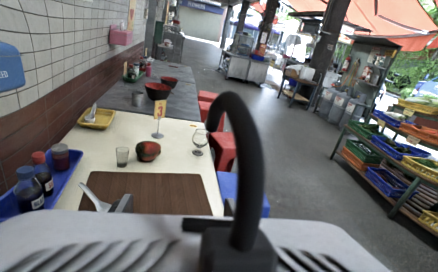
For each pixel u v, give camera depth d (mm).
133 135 1008
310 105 5551
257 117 3987
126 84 1669
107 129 1008
